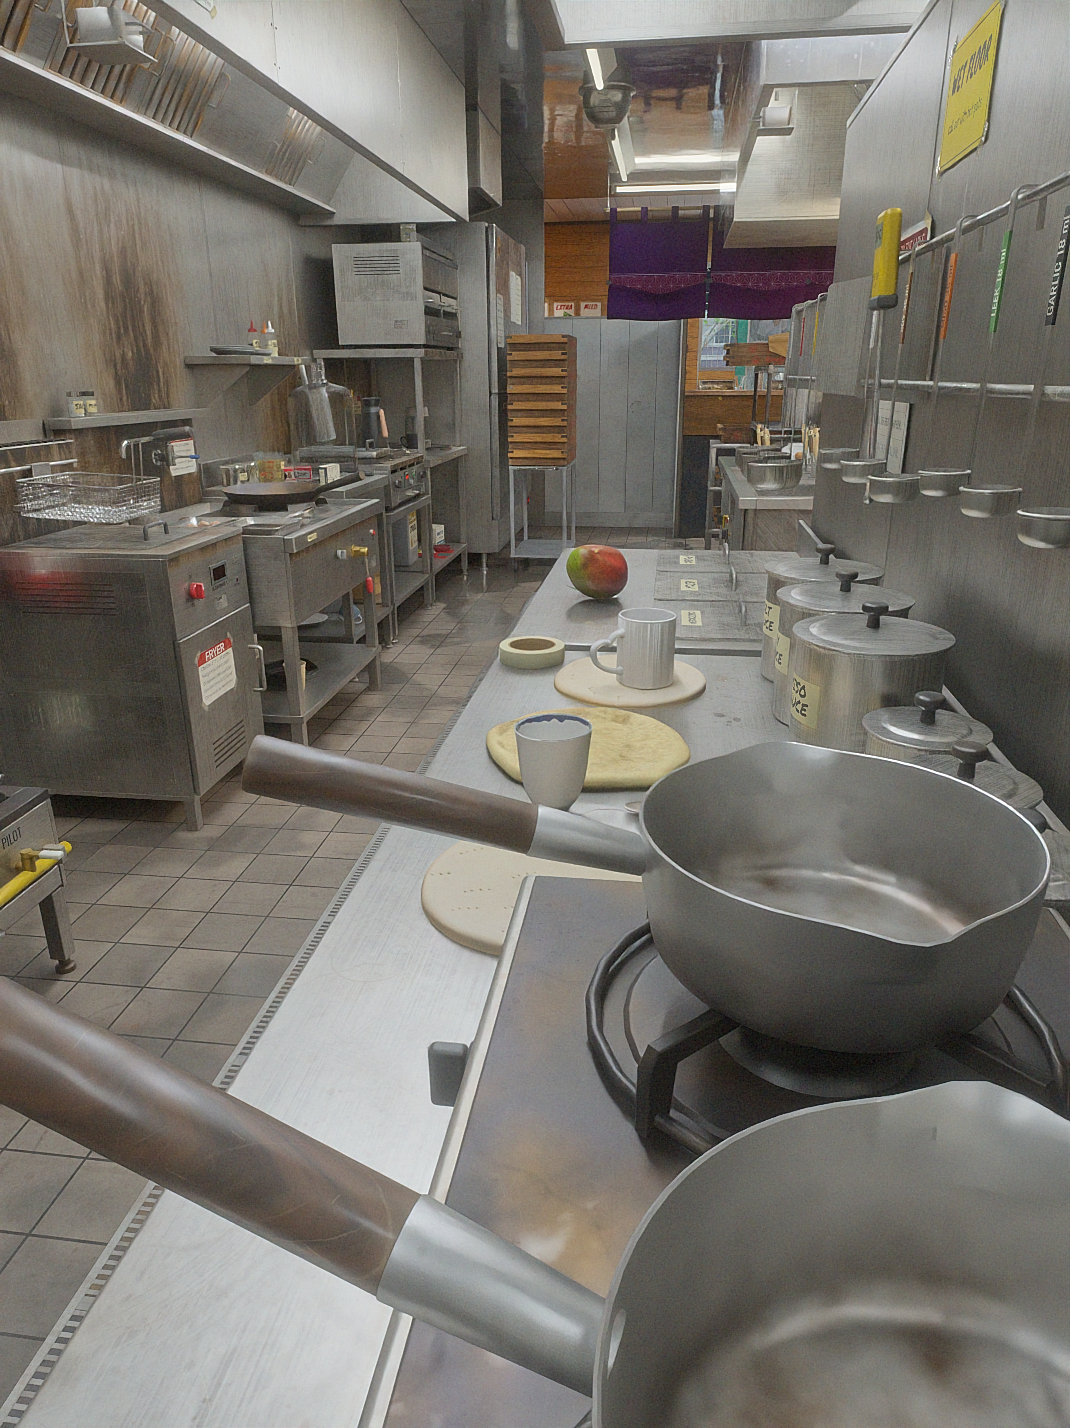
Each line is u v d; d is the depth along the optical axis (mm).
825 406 2220
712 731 1199
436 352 5077
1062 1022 478
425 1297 214
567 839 424
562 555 2360
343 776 411
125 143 3189
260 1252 492
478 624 4905
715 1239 262
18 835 1869
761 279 6044
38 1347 1269
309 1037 651
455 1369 314
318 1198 221
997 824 458
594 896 596
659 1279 244
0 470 2470
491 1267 216
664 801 489
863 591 1189
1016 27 1027
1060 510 593
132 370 3281
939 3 1349
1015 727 948
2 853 1825
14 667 2585
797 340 2194
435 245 5090
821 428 2266
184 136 3266
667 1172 390
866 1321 279
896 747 863
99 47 1756
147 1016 1923
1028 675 919
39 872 1878
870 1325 278
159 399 3461
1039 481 912
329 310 5117
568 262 8541
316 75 2624
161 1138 227
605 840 428
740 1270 269
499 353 5785
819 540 2072
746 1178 263
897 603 1151
